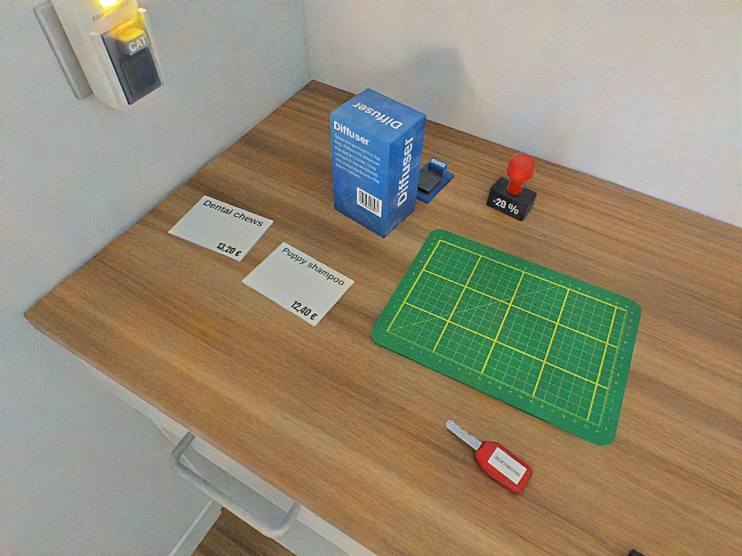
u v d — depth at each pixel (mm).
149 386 462
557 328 507
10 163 444
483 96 665
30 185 469
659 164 606
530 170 555
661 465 426
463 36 623
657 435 442
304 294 528
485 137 707
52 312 511
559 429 444
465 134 710
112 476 777
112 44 429
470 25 609
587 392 463
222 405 452
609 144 621
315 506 402
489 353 487
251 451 427
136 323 505
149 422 804
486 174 657
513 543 387
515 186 580
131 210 589
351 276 547
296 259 558
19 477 608
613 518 399
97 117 500
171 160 611
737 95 516
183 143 617
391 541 386
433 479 415
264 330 502
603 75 570
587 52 562
